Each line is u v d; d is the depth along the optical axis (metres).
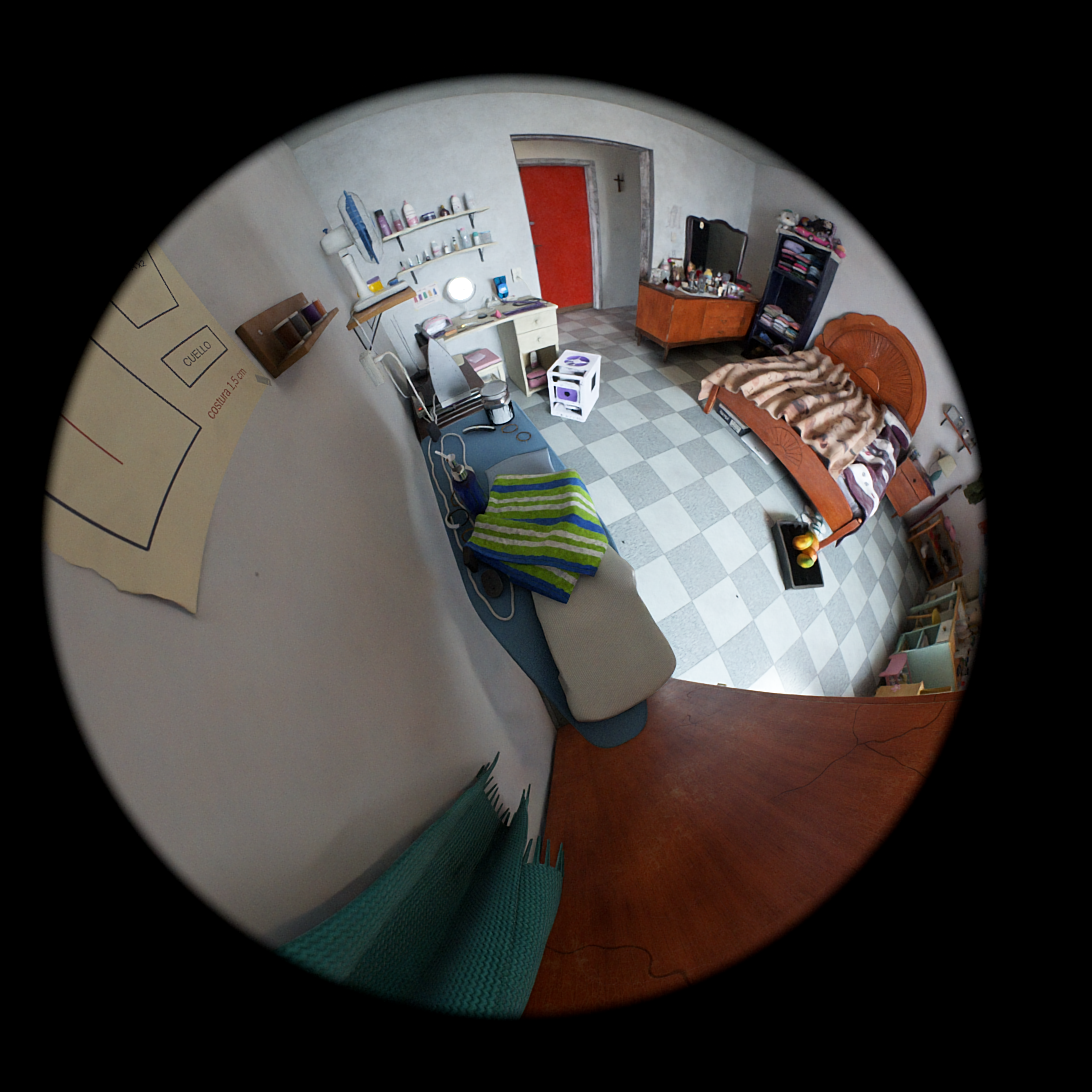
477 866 0.146
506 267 1.276
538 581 0.464
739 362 1.200
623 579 0.467
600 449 1.658
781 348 1.416
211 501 0.113
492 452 0.673
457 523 0.604
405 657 0.311
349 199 0.252
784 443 1.078
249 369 0.163
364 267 0.934
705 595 1.178
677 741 0.425
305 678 0.151
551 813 0.364
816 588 0.992
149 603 0.052
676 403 1.731
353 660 0.216
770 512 1.250
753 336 1.645
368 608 0.284
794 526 1.104
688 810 0.209
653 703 0.747
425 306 1.365
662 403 1.751
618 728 0.380
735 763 0.241
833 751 0.110
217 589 0.104
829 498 0.879
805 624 0.945
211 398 0.113
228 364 0.130
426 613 0.443
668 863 0.134
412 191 0.583
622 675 0.395
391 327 1.399
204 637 0.083
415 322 1.444
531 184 1.085
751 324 1.605
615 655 0.417
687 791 0.252
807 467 0.975
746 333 1.724
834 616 0.885
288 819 0.066
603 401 1.847
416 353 1.667
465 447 0.700
